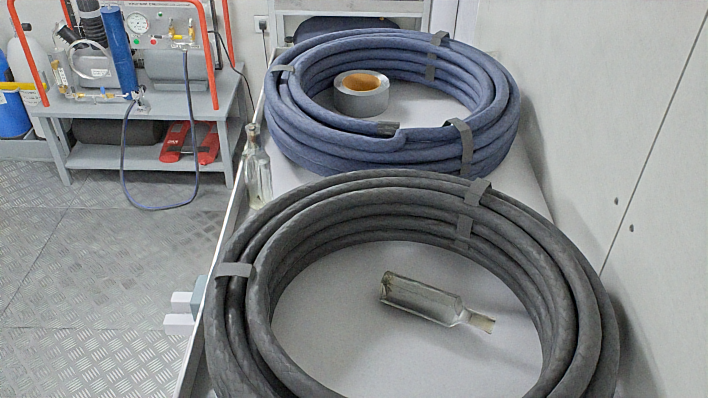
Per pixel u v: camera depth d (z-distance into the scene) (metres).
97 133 2.875
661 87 0.612
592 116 0.790
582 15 0.832
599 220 0.760
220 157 2.909
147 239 2.611
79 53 2.677
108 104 2.674
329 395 0.545
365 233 0.843
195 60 2.682
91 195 2.850
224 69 2.962
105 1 2.867
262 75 3.107
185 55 2.462
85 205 2.790
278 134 0.996
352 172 0.836
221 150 2.753
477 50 1.169
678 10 0.583
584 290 0.658
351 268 0.834
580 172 0.828
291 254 0.769
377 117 1.160
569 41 0.881
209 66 2.507
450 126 0.917
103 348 2.151
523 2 1.131
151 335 2.200
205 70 2.702
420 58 1.206
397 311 0.774
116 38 2.492
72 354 2.129
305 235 0.776
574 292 0.667
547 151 0.972
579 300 0.653
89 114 2.614
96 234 2.632
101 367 2.087
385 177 0.832
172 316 1.634
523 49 1.124
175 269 2.469
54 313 2.276
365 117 1.157
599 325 0.620
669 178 0.595
